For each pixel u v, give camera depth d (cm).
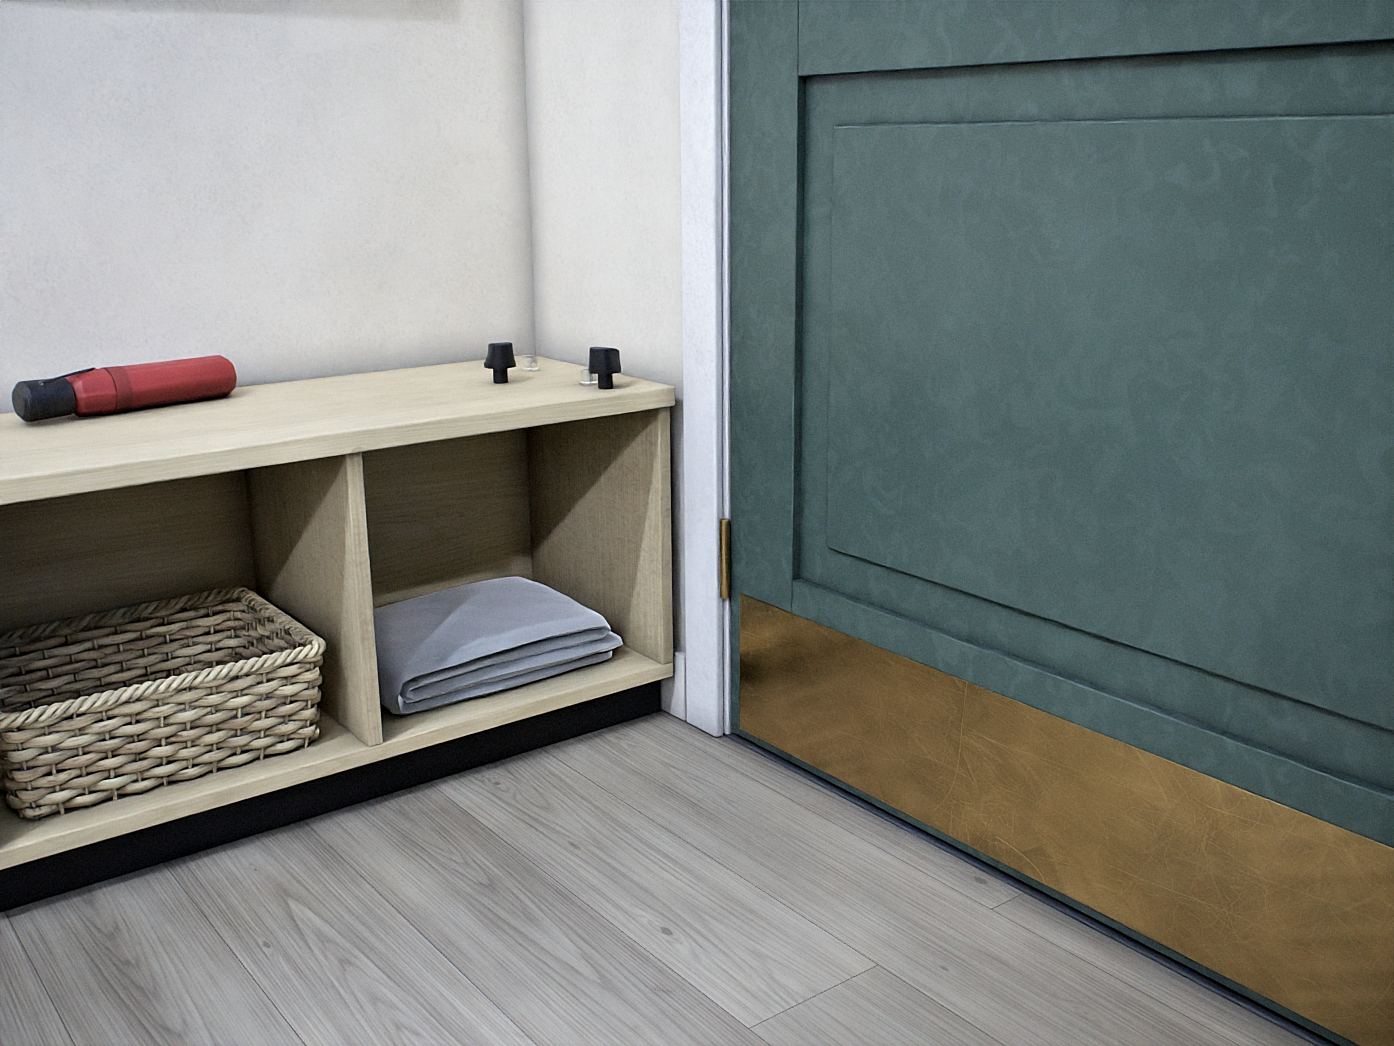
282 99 169.5
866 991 123.8
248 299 172.1
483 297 191.8
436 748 164.6
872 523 149.4
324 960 129.2
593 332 185.8
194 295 168.0
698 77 157.1
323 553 156.8
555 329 193.4
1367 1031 111.9
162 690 142.4
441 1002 122.7
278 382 176.6
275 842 151.1
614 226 177.7
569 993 123.8
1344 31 100.3
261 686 149.5
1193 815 121.9
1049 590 131.4
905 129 136.2
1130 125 116.1
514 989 124.5
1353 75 101.4
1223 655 117.5
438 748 164.7
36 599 161.9
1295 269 106.7
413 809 158.3
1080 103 120.5
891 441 145.0
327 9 170.6
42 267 157.1
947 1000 122.4
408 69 178.5
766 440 160.7
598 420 181.8
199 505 171.3
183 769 147.7
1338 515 107.2
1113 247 119.4
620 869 144.8
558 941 131.9
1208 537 116.7
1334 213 103.5
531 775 166.5
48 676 160.8
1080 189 121.1
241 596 171.4
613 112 173.7
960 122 131.0
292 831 153.4
